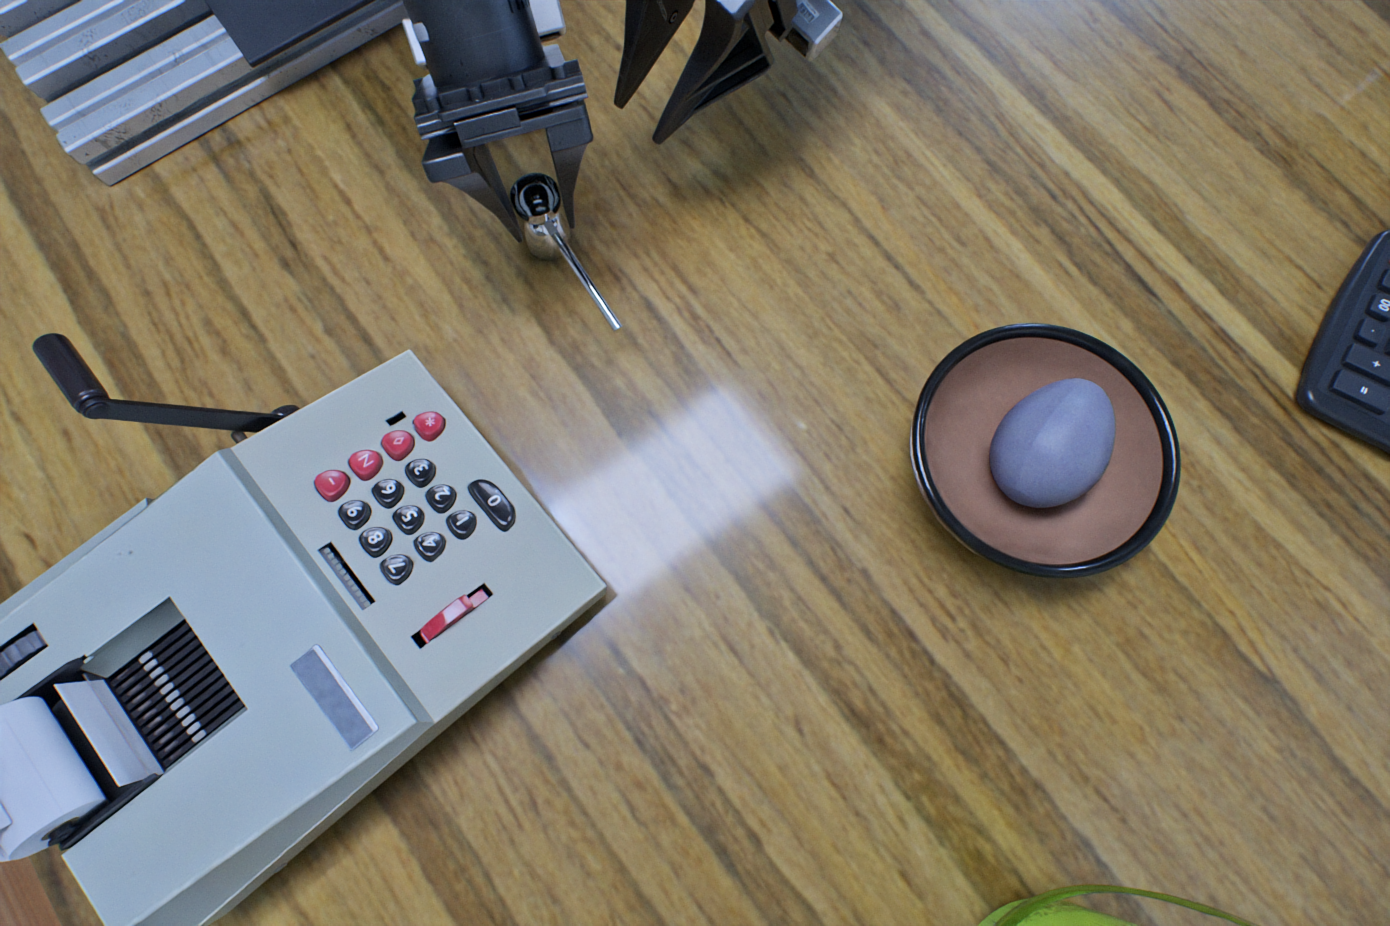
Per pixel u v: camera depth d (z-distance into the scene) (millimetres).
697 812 421
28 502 461
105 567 365
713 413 477
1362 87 537
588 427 475
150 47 522
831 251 505
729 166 520
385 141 523
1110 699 437
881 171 519
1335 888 413
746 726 432
